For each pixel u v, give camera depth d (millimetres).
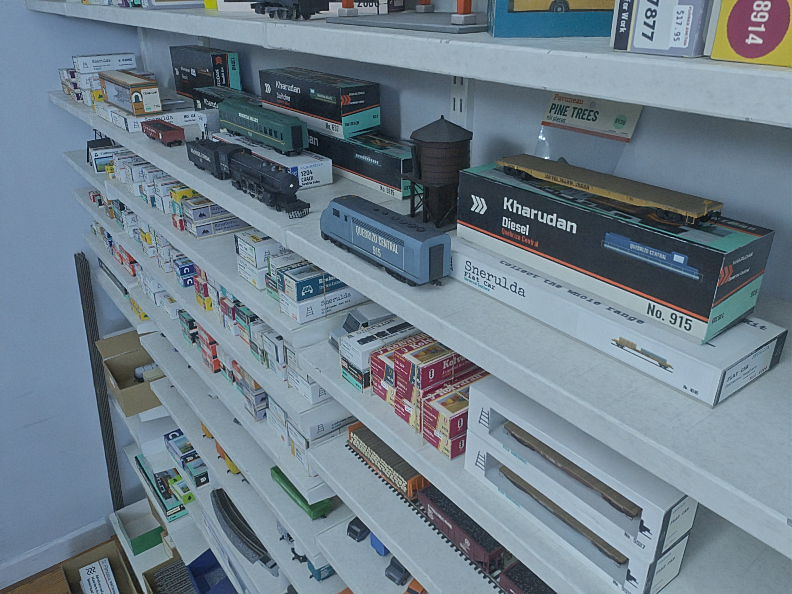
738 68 280
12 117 1596
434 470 587
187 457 1572
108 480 2127
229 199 806
